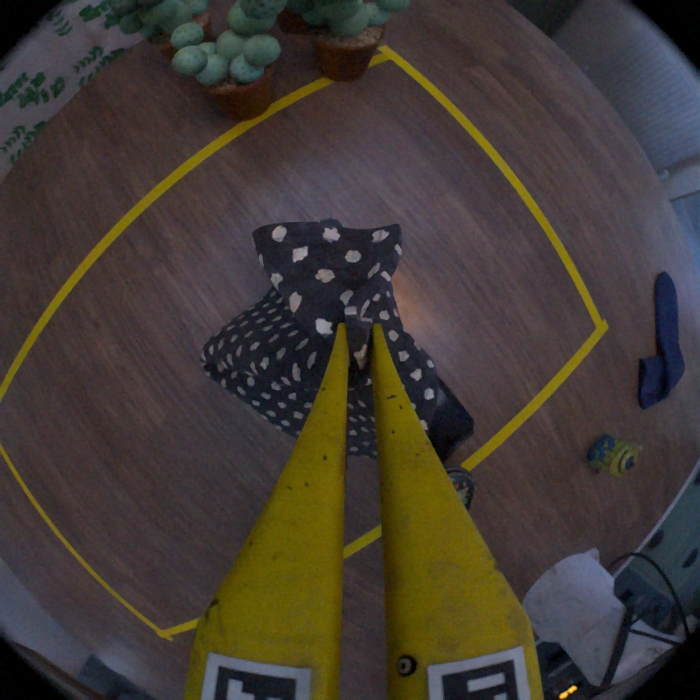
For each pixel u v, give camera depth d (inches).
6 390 11.51
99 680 48.38
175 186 11.70
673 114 25.96
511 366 13.13
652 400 13.21
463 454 13.24
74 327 11.74
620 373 13.68
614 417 13.84
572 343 13.30
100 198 11.41
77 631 12.73
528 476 13.60
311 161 12.03
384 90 11.95
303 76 11.66
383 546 2.13
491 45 11.99
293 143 11.92
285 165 11.97
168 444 12.40
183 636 13.16
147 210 11.68
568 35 34.02
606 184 12.96
